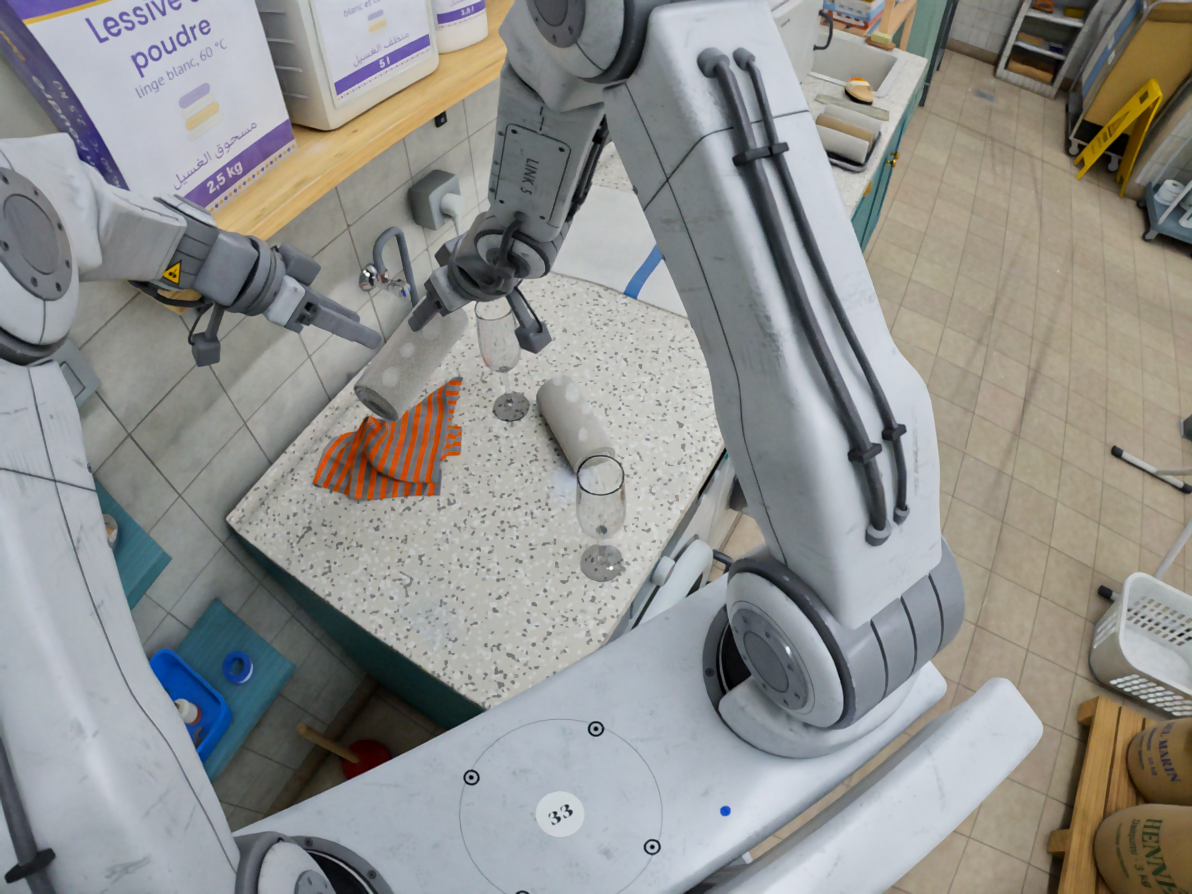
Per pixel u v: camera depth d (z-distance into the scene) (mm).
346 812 377
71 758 179
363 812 378
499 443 1036
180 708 855
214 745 861
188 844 205
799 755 374
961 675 1674
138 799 188
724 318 279
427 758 400
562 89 308
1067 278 2669
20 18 363
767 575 322
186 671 933
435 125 1016
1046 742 1530
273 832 276
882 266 2644
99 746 185
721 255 259
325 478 997
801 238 251
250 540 942
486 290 562
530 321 622
